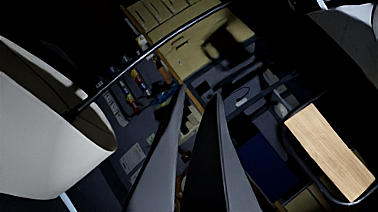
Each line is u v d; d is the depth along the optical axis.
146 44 2.062
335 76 1.859
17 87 0.418
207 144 0.137
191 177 0.150
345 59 1.597
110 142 0.762
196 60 1.968
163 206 0.100
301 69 2.172
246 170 2.189
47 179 0.530
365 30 0.299
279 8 1.613
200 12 1.932
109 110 2.339
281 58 2.254
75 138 0.500
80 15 3.491
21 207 1.288
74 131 0.489
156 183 0.100
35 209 1.354
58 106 0.664
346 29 0.326
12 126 0.440
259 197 2.723
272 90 2.157
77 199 1.855
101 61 5.209
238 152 2.057
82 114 0.718
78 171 0.585
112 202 2.060
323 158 0.906
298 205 2.185
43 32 3.424
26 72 0.584
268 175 2.108
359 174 0.908
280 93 2.746
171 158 0.107
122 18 3.421
